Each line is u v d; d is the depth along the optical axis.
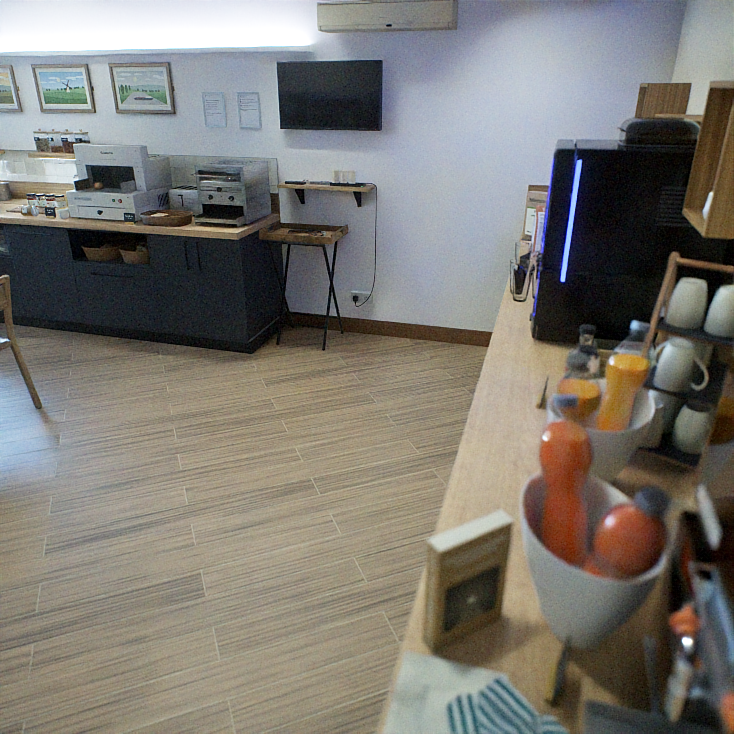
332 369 4.201
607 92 3.680
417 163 4.168
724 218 1.566
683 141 1.959
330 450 3.270
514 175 4.022
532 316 2.304
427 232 4.344
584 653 1.014
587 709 0.889
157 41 4.339
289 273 4.791
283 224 4.555
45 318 4.813
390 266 4.528
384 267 4.544
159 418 3.588
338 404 3.741
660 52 3.523
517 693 0.937
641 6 3.461
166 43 4.326
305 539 2.629
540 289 2.152
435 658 1.006
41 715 1.897
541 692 0.950
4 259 4.686
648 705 0.929
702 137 1.785
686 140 1.956
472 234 4.258
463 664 0.996
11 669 2.047
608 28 3.548
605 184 1.956
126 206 4.256
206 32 4.215
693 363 1.435
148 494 2.921
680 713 0.707
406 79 3.971
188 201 4.430
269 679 2.010
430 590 0.973
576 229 2.036
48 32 4.546
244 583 2.398
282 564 2.493
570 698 0.940
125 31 4.376
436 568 0.940
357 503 2.855
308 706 1.923
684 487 1.432
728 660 0.684
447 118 3.997
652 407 1.363
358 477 3.044
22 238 4.553
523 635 1.048
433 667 0.990
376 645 2.131
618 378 1.378
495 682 0.958
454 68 3.864
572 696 0.943
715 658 0.639
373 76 3.965
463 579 0.978
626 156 1.906
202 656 2.092
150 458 3.203
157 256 4.277
